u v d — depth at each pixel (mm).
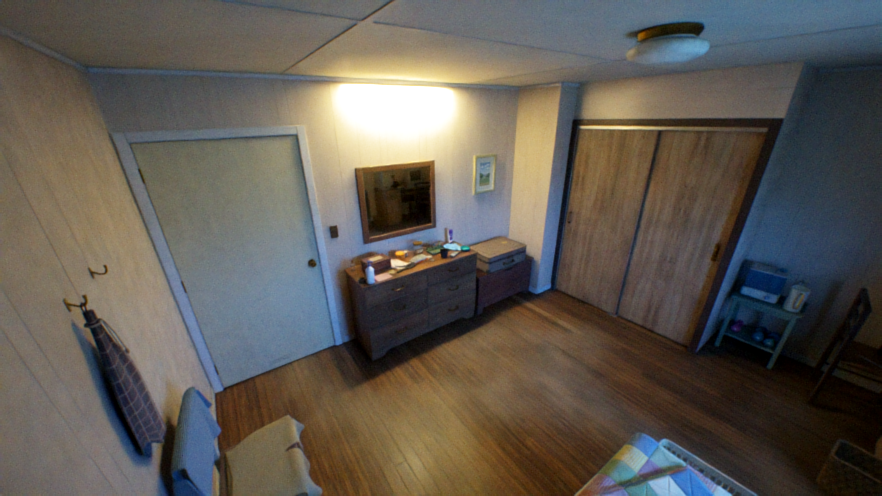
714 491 1341
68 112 1356
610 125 3110
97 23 1018
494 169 3697
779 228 2770
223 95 2099
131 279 1554
